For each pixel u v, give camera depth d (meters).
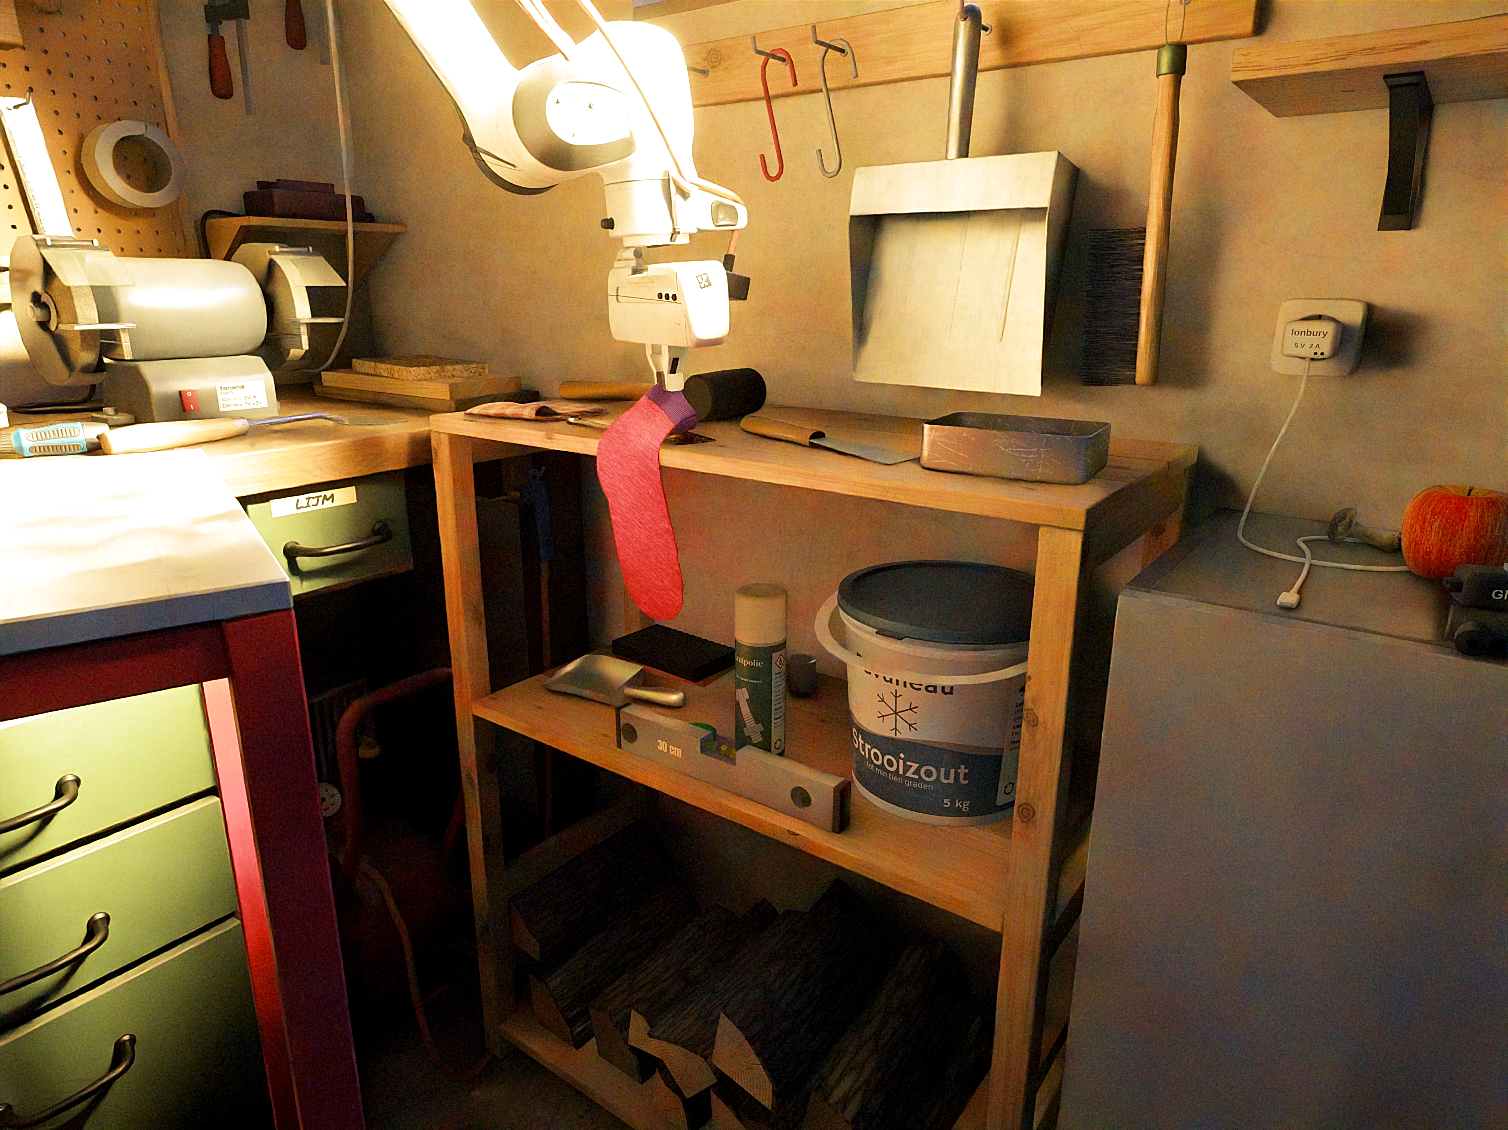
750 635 1.013
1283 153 0.861
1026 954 0.800
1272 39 0.847
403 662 1.816
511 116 0.796
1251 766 0.665
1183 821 0.703
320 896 0.498
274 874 0.482
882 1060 1.077
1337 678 0.621
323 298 1.663
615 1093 1.238
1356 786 0.628
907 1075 1.092
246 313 1.217
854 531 1.224
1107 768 0.729
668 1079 1.184
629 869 1.458
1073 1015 0.795
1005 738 0.911
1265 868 0.675
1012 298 0.971
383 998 1.406
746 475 0.864
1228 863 0.690
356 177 1.674
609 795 1.643
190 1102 1.089
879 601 0.951
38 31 1.268
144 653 0.427
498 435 1.059
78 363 1.090
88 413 1.266
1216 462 0.951
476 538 1.173
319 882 0.496
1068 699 0.731
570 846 1.421
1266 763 0.659
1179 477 0.924
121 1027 1.013
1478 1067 0.623
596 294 1.398
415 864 1.337
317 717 1.374
